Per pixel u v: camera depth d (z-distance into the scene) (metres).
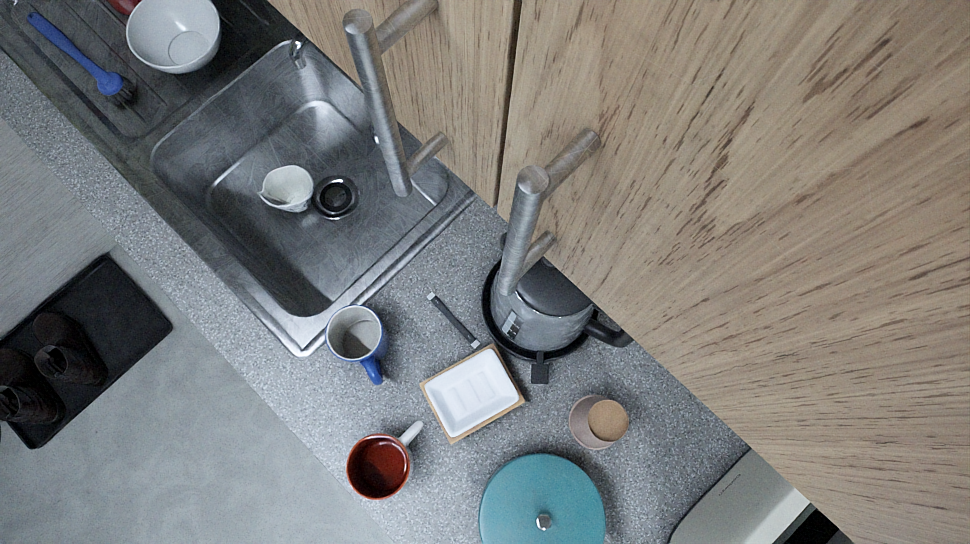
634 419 0.919
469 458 0.900
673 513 0.887
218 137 1.108
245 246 1.149
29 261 1.689
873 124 0.145
